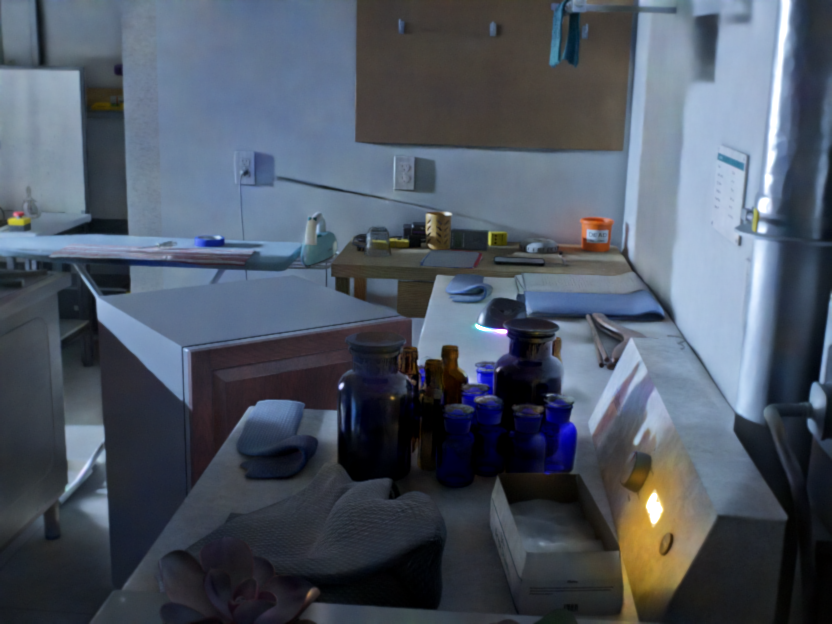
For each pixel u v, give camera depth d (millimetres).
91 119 5349
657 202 2831
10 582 2983
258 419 1677
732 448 1211
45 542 3234
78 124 4832
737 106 1947
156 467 2535
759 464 1327
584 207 3513
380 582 1125
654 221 2868
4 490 2830
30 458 2979
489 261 3191
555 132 3451
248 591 805
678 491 1169
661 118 2819
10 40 5281
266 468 1479
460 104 3451
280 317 2590
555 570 1110
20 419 2906
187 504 1375
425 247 3396
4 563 3092
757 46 1814
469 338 2308
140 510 2672
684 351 2250
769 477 1325
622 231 3523
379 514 1159
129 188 3611
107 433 2817
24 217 4427
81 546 3216
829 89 1206
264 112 3514
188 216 3620
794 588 1473
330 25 3430
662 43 2850
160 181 3597
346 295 2846
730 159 1956
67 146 4865
